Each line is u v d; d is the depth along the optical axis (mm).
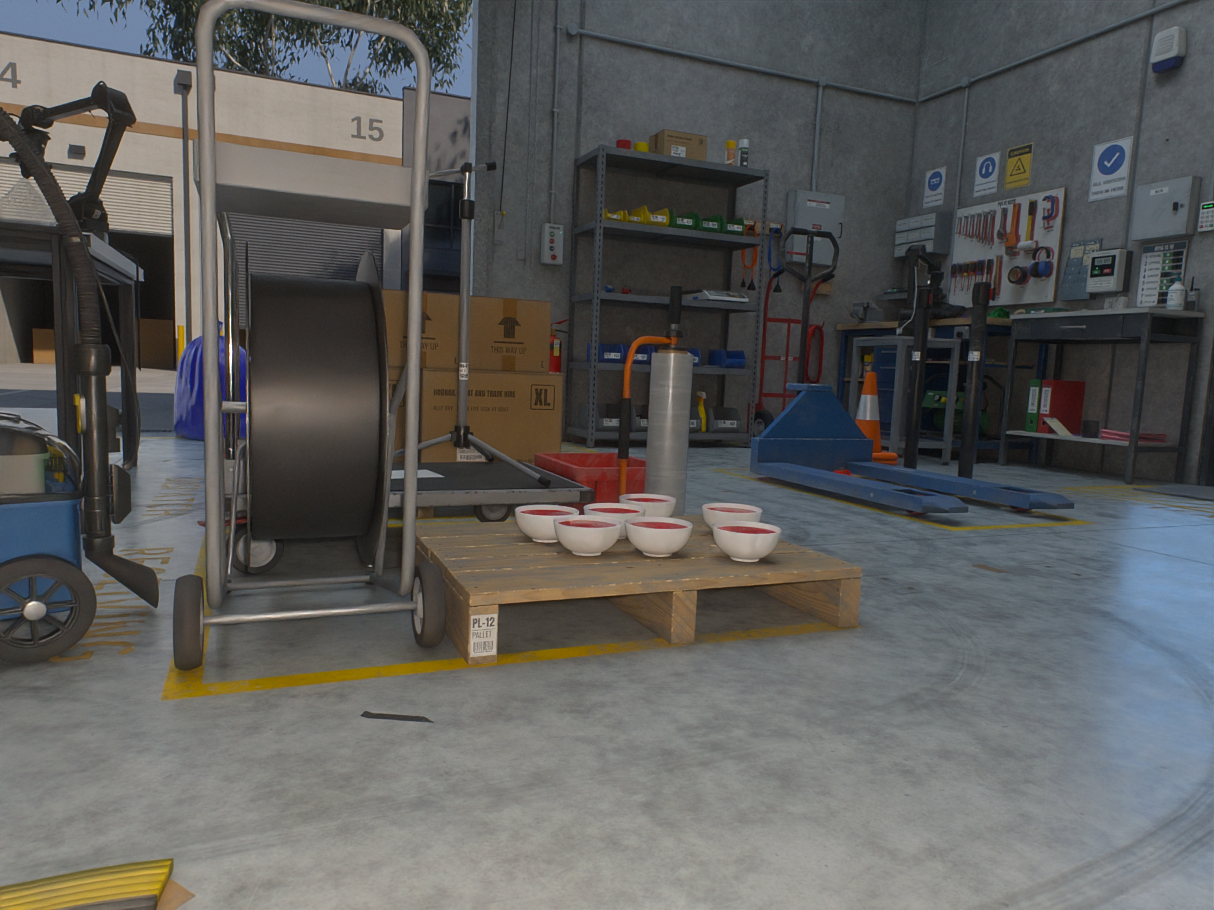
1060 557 2451
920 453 5800
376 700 1218
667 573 1549
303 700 1208
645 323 5729
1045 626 1739
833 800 986
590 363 5156
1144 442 4509
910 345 4872
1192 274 4539
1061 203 5221
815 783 1025
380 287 1360
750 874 833
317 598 1720
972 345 3773
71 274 2368
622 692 1286
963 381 5813
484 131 5089
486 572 1501
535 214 5340
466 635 1379
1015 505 3227
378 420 1347
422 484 2055
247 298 1258
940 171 6172
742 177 5638
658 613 1562
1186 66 4570
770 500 3327
